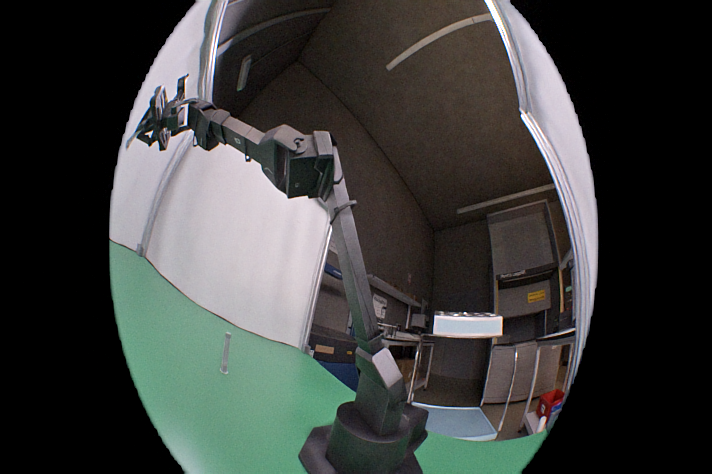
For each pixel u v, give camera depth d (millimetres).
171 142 268
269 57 1077
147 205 195
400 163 3573
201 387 122
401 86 2120
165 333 123
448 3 573
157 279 230
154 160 177
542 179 1592
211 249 524
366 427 153
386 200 3259
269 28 640
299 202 894
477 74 1283
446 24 905
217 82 556
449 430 647
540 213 1389
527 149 1523
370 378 185
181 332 190
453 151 2752
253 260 675
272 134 168
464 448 126
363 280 204
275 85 1681
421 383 2240
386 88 2237
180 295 343
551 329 764
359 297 196
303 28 1172
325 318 1960
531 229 1570
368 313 196
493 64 933
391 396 150
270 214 769
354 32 1495
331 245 2161
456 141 2535
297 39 1319
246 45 568
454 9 606
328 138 197
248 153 202
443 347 3707
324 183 235
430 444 178
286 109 1819
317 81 2274
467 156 2667
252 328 624
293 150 170
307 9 816
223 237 579
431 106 2211
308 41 1655
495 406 1026
